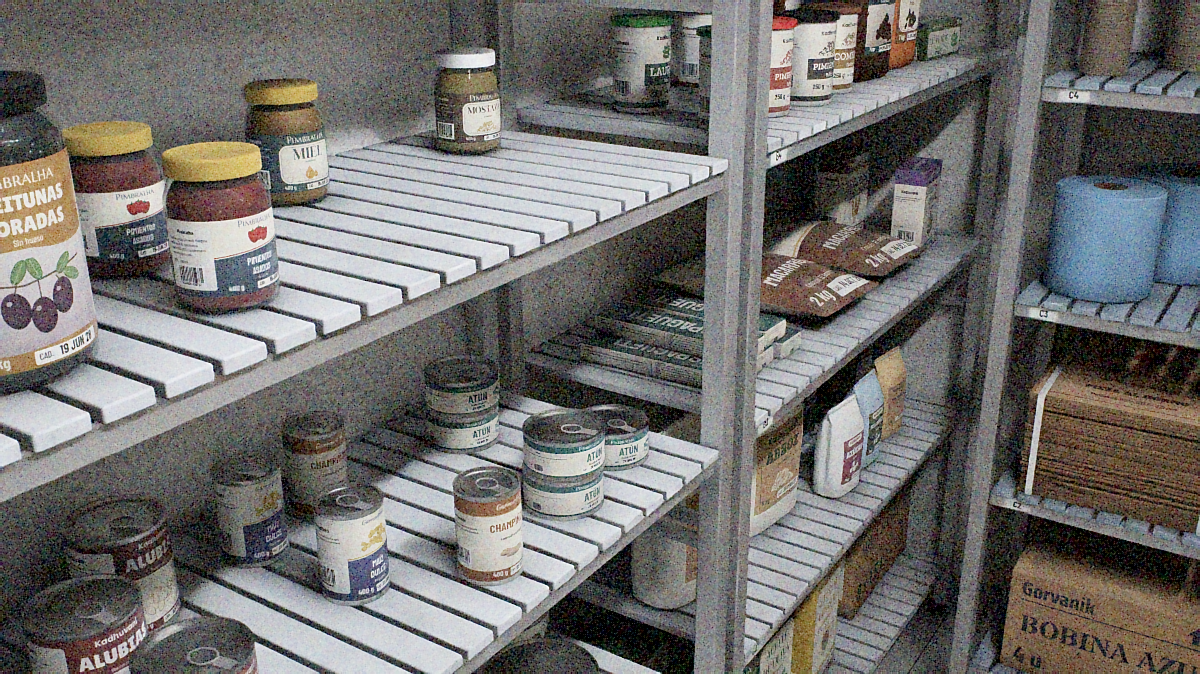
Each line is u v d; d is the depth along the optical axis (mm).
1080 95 2001
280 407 1501
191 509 1412
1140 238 2081
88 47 1184
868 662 2450
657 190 1309
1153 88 1928
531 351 1936
